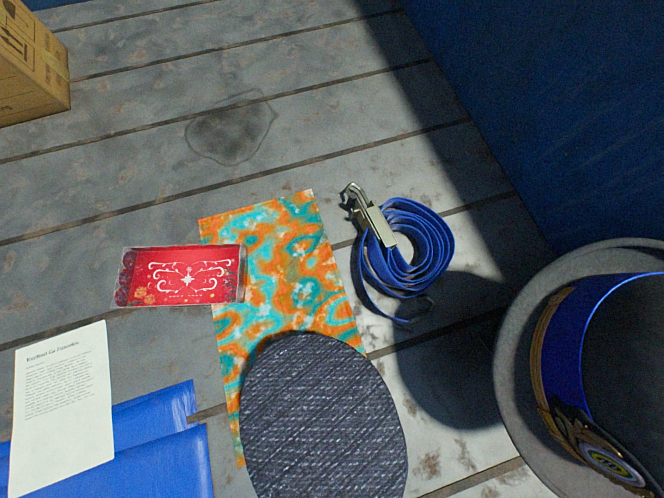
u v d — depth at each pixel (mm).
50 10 655
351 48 608
